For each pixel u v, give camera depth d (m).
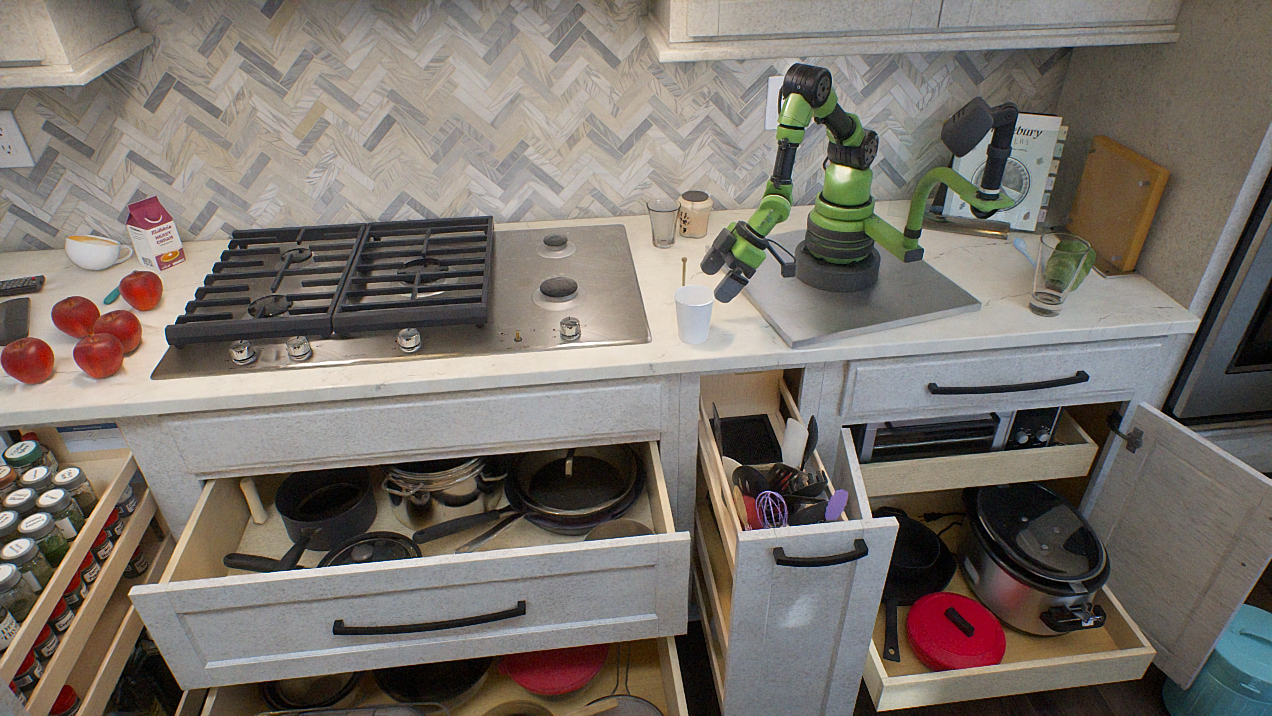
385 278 1.636
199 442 1.465
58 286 1.714
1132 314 1.595
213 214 1.863
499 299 1.644
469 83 1.770
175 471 1.520
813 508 1.388
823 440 1.686
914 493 2.076
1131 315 1.591
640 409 1.551
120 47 1.529
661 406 1.559
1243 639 1.717
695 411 1.598
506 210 1.948
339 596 1.358
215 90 1.712
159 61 1.667
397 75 1.742
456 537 1.663
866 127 1.944
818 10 1.469
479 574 1.371
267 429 1.467
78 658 1.424
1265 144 1.418
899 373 1.582
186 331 1.478
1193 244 1.585
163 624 1.343
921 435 1.811
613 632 1.505
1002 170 1.193
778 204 1.377
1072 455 1.820
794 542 1.209
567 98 1.816
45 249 1.860
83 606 1.325
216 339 1.489
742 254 1.396
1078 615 1.670
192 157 1.785
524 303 1.630
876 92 1.898
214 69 1.689
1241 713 1.706
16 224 1.819
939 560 1.960
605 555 1.384
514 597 1.428
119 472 1.459
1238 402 1.709
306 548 1.625
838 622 1.350
